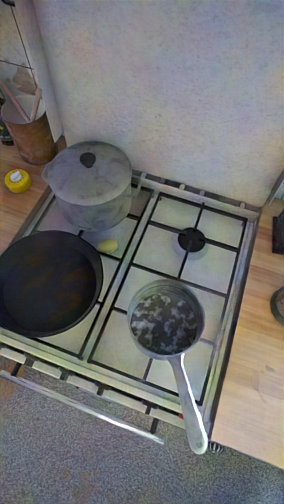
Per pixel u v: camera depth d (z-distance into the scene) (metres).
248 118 0.644
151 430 0.770
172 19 0.539
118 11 0.558
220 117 0.665
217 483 1.249
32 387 0.805
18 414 1.341
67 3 0.577
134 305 0.683
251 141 0.688
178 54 0.585
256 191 0.806
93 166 0.719
